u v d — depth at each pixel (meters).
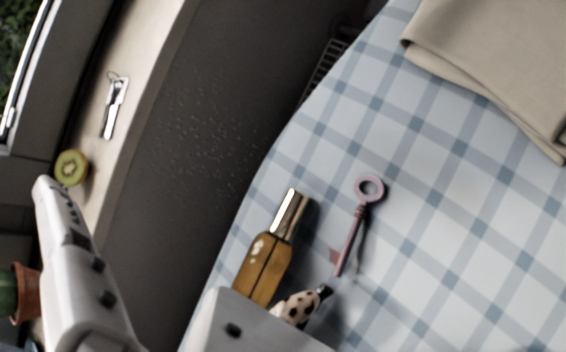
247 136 0.561
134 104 0.402
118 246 0.506
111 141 0.429
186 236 0.581
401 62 0.314
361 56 0.339
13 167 0.467
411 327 0.299
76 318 0.072
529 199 0.246
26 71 0.445
